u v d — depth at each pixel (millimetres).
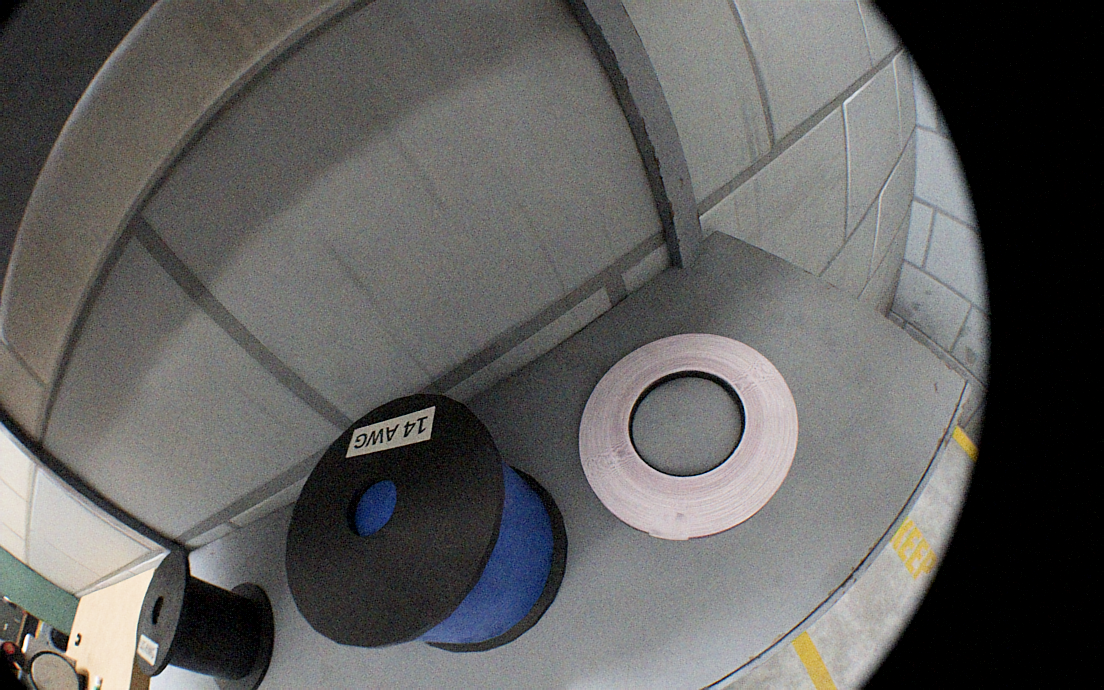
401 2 103
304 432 218
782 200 187
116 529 260
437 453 110
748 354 119
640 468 121
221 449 214
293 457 229
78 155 95
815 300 109
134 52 81
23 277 111
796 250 220
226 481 233
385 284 174
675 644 68
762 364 111
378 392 209
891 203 222
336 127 130
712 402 124
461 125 140
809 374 95
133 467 210
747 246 161
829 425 77
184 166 121
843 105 137
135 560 307
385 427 135
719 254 173
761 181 176
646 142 143
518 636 101
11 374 136
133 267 138
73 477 200
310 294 169
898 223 257
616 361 175
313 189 143
